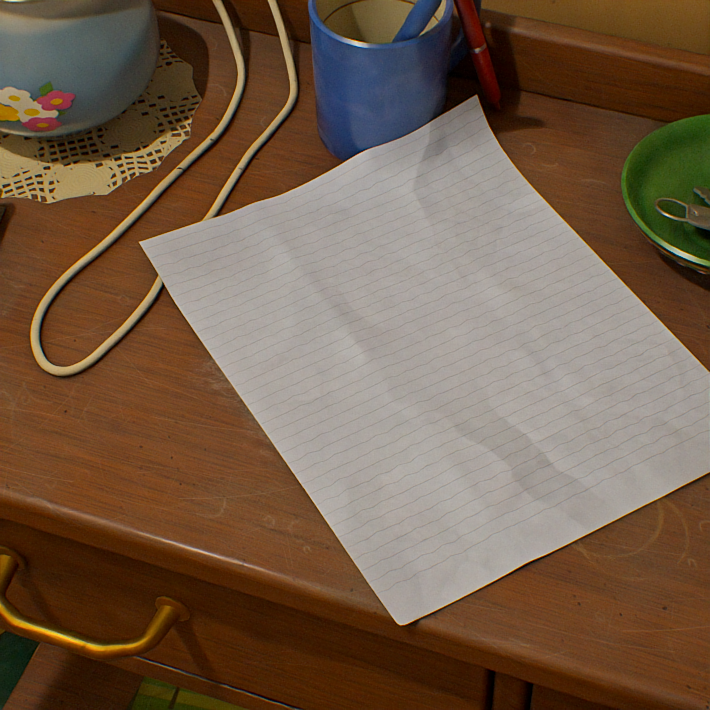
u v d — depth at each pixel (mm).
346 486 789
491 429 811
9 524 853
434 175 931
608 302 868
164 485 793
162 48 1015
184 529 776
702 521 775
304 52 1011
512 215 913
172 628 874
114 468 800
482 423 813
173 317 866
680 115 953
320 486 789
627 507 779
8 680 1532
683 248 870
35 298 876
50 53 885
